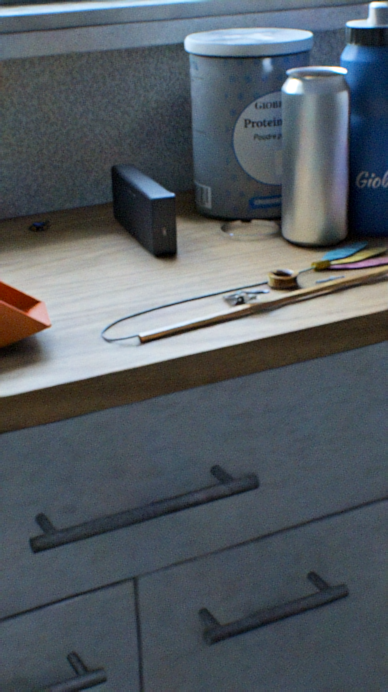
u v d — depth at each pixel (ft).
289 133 3.491
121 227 3.905
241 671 3.280
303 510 3.188
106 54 4.054
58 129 4.061
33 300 2.978
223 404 2.931
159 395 2.804
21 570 2.802
